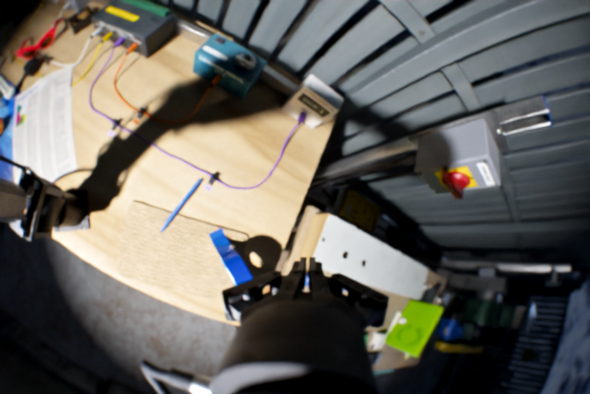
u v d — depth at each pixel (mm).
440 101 570
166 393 69
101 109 303
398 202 1379
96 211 298
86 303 698
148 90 361
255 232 466
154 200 365
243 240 447
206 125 429
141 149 355
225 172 445
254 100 489
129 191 339
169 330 939
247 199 464
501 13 184
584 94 179
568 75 192
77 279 693
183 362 937
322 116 492
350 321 94
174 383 65
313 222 572
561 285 1399
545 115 197
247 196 465
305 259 220
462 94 470
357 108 649
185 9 491
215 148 437
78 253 265
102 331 716
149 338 867
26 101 168
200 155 420
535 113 195
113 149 322
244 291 149
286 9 459
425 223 1520
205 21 543
